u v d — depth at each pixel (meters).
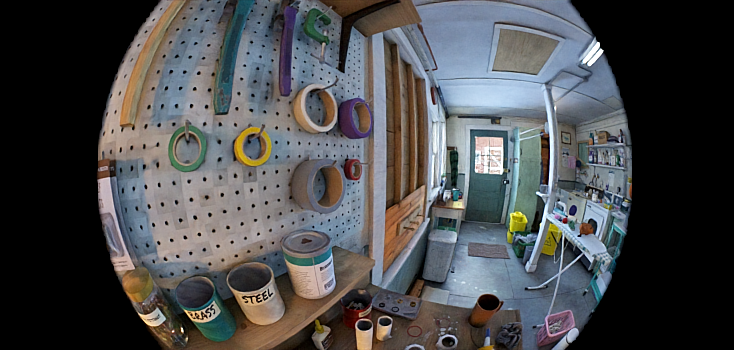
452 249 1.428
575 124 1.343
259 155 0.232
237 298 0.134
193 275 0.116
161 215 0.090
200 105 0.136
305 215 0.321
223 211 0.196
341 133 0.404
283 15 0.180
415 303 0.439
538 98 1.311
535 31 0.364
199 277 0.121
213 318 0.083
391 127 0.873
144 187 0.067
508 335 0.171
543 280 0.853
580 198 0.969
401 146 0.898
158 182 0.089
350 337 0.319
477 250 2.011
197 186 0.145
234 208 0.196
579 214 0.934
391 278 0.732
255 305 0.137
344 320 0.369
